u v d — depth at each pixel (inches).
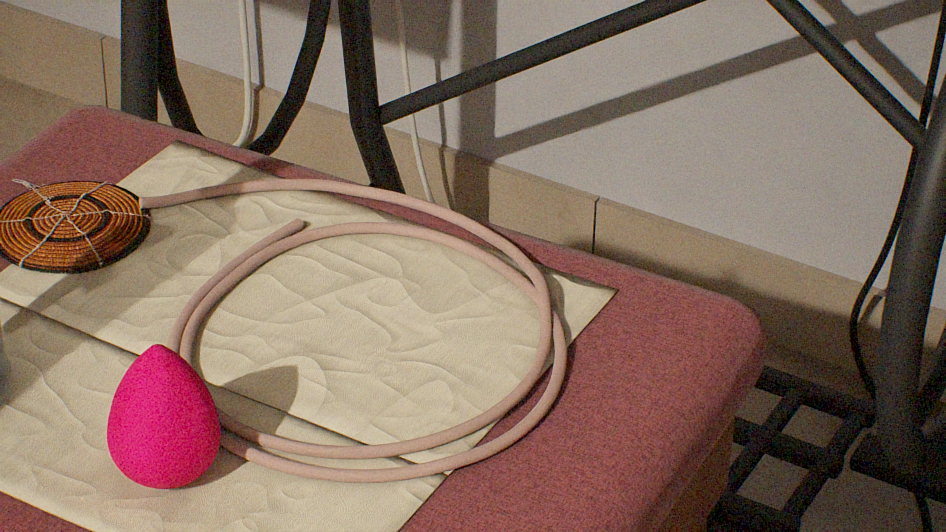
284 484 32.79
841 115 60.28
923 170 38.49
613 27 53.68
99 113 41.76
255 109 71.73
